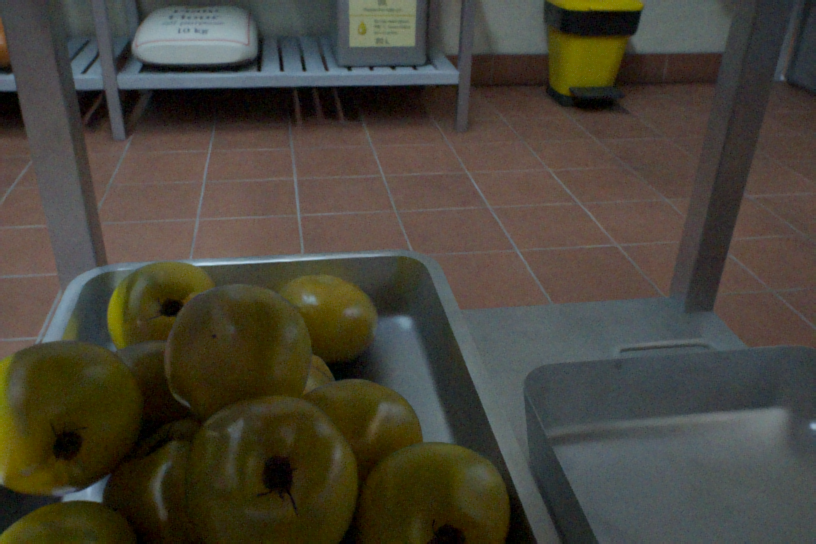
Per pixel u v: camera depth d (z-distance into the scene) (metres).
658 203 1.634
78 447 0.429
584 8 2.080
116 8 2.162
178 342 0.464
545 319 0.829
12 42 0.600
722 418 0.682
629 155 1.900
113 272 0.666
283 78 1.878
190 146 1.863
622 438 0.655
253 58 1.879
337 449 0.410
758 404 0.689
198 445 0.404
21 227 1.440
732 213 0.795
